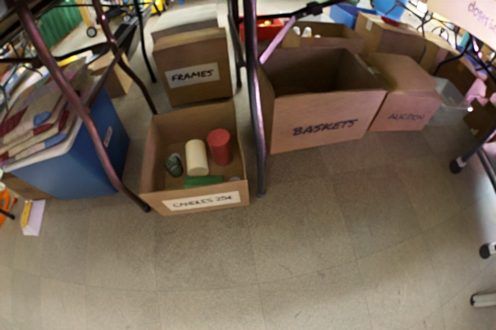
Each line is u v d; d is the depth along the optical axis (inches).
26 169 15.98
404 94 24.49
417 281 18.55
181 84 32.23
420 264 19.70
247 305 19.15
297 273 20.93
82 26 102.65
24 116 12.44
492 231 19.60
